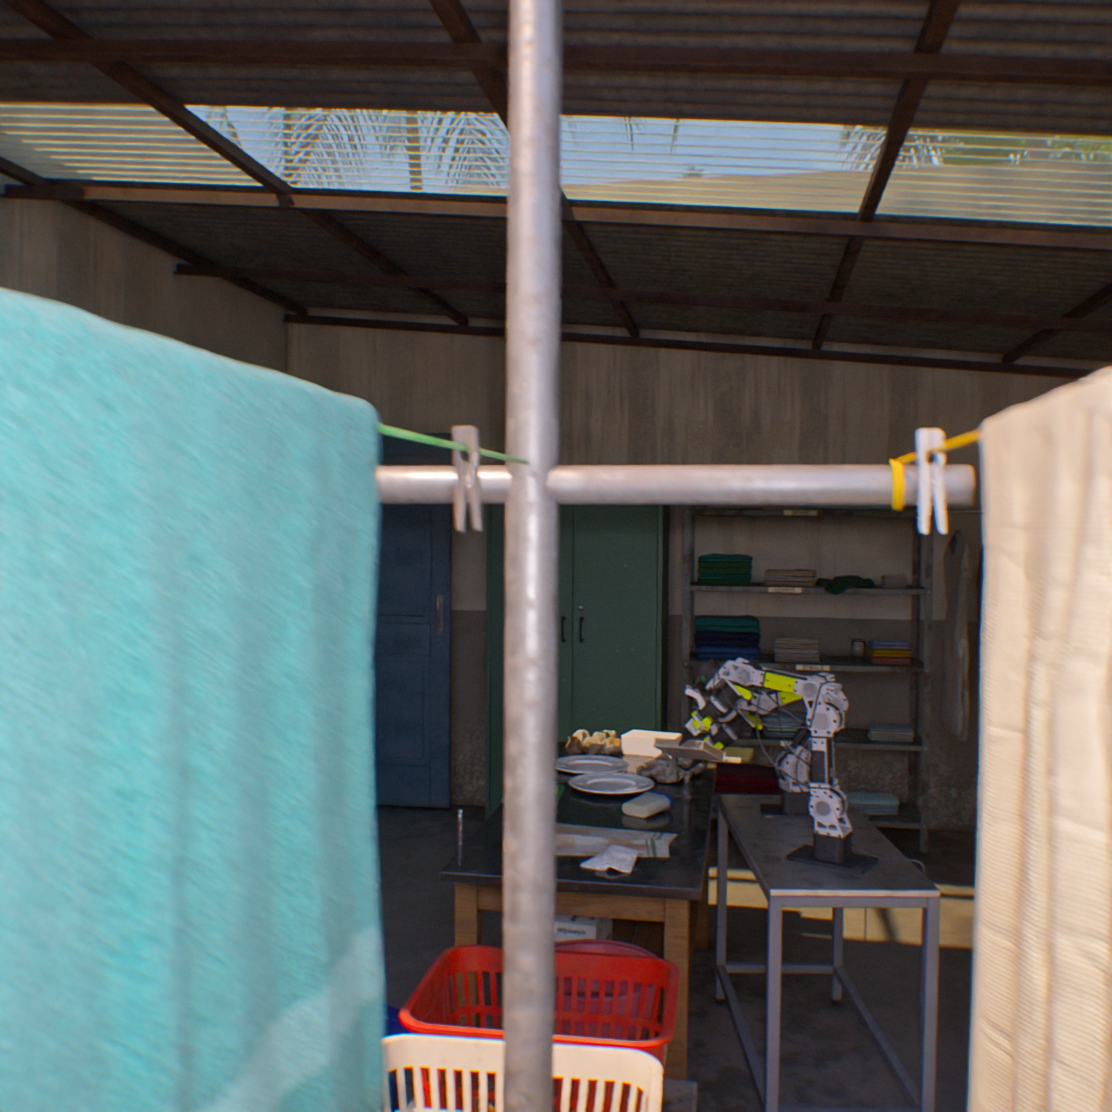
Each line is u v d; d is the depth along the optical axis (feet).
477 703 19.603
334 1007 1.460
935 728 18.184
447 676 19.205
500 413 19.403
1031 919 1.388
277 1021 1.331
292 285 17.951
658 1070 6.239
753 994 11.694
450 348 19.540
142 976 1.009
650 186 10.700
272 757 1.334
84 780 0.951
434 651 19.233
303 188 12.078
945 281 13.299
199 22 7.792
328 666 1.502
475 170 10.750
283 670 1.355
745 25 7.073
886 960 12.632
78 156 11.526
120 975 0.988
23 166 12.170
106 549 0.988
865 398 18.266
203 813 1.154
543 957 3.157
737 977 12.142
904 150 9.050
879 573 18.291
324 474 1.505
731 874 15.804
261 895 1.287
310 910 1.384
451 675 19.678
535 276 3.094
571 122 9.257
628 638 17.559
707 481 3.042
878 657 17.306
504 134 9.655
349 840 1.595
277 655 1.348
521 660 3.126
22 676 0.858
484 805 19.624
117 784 0.996
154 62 8.656
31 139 11.067
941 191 9.966
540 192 3.091
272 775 1.333
